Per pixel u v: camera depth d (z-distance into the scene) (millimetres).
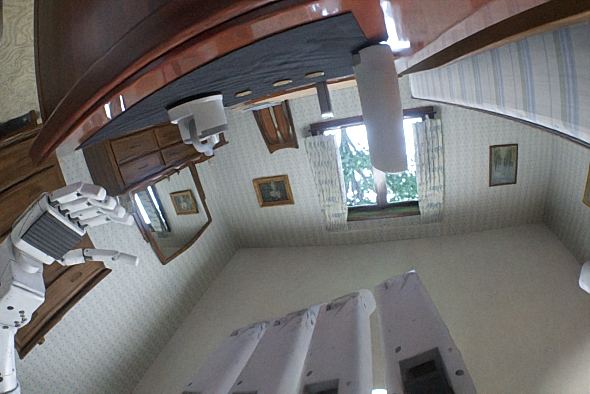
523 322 1379
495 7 70
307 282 2690
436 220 2791
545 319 1273
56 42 113
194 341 2078
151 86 118
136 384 1516
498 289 1814
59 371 852
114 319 1567
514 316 1477
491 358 1252
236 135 2953
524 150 2156
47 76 130
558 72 151
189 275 2620
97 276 1200
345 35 121
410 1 75
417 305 51
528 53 196
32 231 153
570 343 928
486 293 1835
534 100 216
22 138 726
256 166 3067
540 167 2156
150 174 1781
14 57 322
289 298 2500
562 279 1502
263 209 3313
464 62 416
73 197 183
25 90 555
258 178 3132
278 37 102
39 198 166
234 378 58
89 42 107
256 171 3097
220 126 227
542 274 1699
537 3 51
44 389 646
